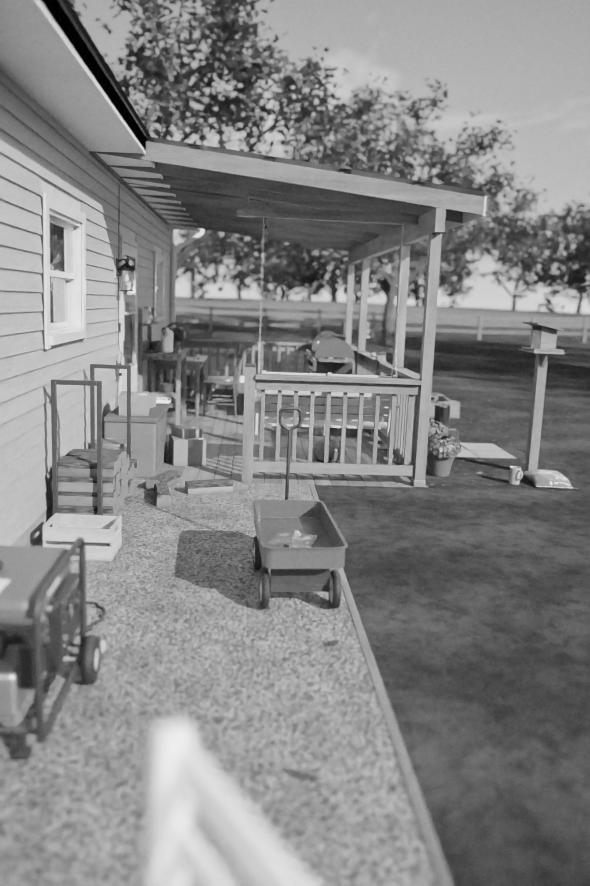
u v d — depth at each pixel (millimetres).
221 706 2880
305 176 5958
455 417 10812
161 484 5914
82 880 1972
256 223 9533
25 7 2898
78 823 2192
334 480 6682
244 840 788
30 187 4282
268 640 3466
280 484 6458
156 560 4463
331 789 2405
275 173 5941
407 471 6565
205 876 878
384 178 6104
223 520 5334
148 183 7397
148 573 4247
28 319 4361
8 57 3534
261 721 2787
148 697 2921
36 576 2602
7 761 2471
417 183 6017
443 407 9267
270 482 6512
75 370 5575
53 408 4682
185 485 6071
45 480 4845
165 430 7161
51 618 2697
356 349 10554
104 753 2544
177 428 7101
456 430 9728
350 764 2543
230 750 2596
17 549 2867
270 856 743
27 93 4177
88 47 3733
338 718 2829
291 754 2588
